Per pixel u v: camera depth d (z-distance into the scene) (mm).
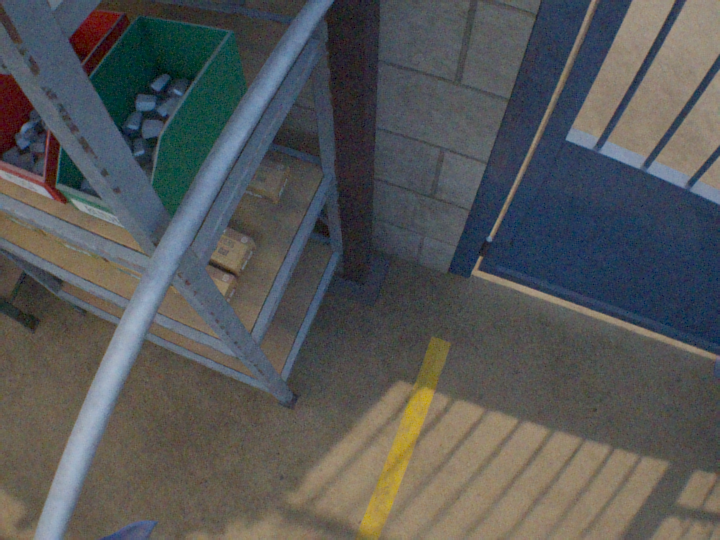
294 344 1426
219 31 626
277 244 1093
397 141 1181
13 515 1379
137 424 1523
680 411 1532
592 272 1438
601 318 1657
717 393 1549
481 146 1088
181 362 1601
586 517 1417
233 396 1565
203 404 1553
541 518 1423
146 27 659
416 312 1667
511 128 1018
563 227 1302
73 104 327
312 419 1542
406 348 1624
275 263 1078
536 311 1667
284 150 1177
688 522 1386
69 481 393
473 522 1425
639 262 1298
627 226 1188
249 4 935
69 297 1465
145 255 649
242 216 1117
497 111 976
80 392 1554
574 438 1513
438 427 1534
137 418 1530
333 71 847
